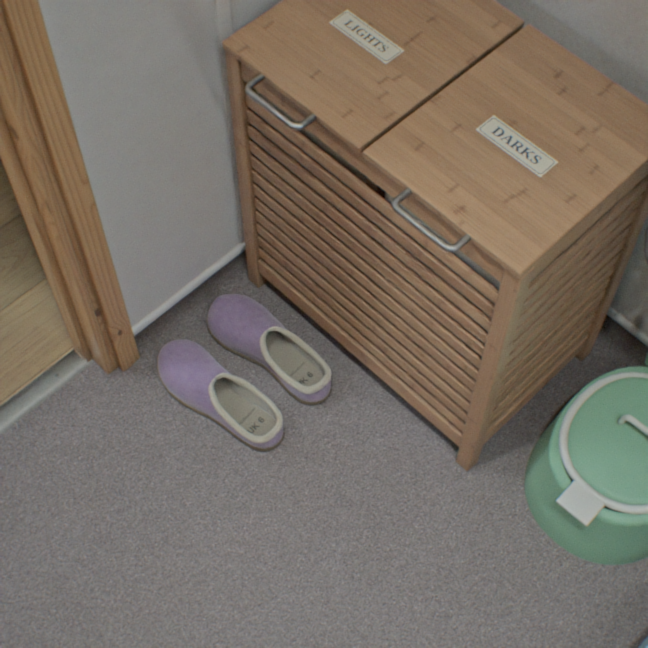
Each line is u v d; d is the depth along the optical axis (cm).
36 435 192.7
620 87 152.0
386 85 151.7
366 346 189.4
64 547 182.7
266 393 197.2
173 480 188.8
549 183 143.6
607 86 152.0
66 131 145.7
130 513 185.8
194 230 188.5
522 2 164.1
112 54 145.0
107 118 152.7
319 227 173.4
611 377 183.0
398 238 156.5
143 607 177.8
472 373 166.2
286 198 176.0
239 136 172.0
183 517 185.5
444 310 160.1
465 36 156.4
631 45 153.3
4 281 208.4
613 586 180.1
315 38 155.9
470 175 144.1
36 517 185.2
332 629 176.4
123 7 140.7
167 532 184.2
